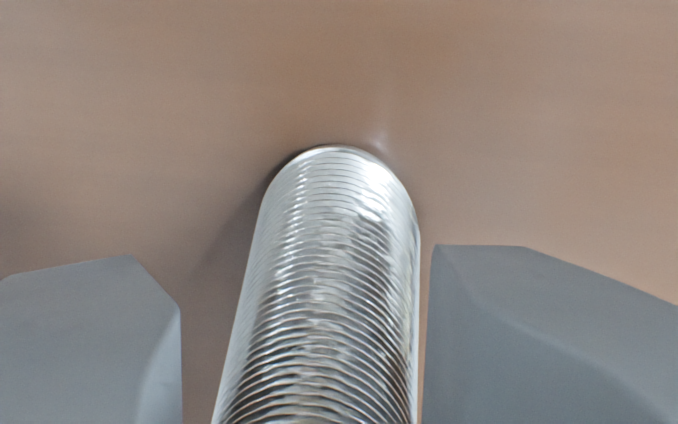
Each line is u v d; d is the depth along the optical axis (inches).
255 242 6.16
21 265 7.17
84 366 2.94
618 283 3.91
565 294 3.72
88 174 6.78
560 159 6.40
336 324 5.13
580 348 3.10
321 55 6.24
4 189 6.90
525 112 6.28
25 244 7.09
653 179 6.41
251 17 6.17
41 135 6.68
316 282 5.38
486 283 3.84
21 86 6.53
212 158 6.64
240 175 6.67
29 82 6.51
